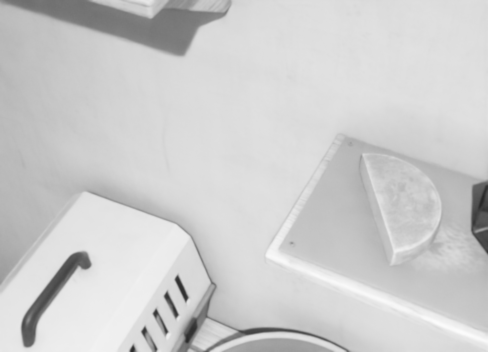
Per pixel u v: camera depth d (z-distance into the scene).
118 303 1.106
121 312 1.100
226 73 0.937
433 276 0.755
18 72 1.161
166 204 1.221
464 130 0.818
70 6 0.992
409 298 0.739
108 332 1.078
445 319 0.727
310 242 0.790
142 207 1.265
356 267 0.766
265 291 1.262
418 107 0.827
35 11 1.036
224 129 1.016
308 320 1.260
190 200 1.179
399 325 1.140
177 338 1.217
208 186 1.128
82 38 1.027
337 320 1.216
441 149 0.853
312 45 0.838
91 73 1.073
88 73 1.076
